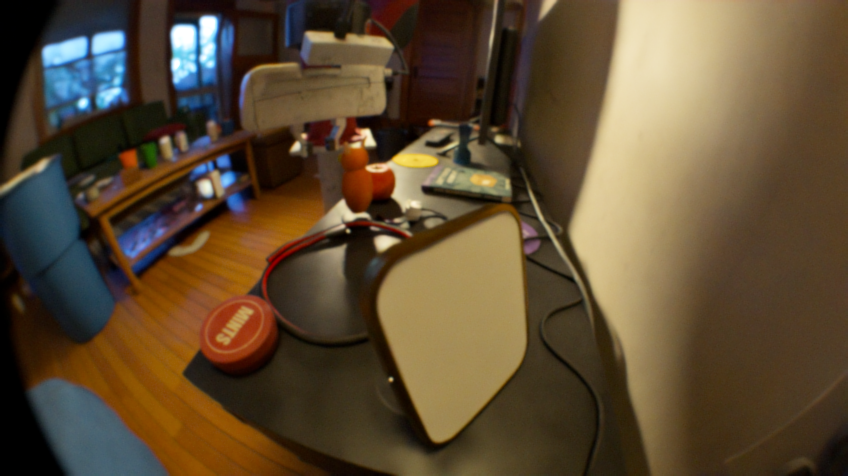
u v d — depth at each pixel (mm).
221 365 132
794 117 67
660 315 196
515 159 702
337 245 316
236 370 142
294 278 253
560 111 621
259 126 228
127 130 1066
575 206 469
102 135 798
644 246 243
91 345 292
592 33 401
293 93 242
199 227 1089
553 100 699
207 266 862
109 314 426
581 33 462
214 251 955
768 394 66
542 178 754
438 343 125
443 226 125
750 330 96
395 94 3395
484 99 536
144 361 405
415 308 112
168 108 1653
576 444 140
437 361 125
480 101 3326
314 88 261
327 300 236
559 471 123
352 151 315
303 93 251
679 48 173
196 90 2096
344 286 257
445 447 138
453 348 134
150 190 646
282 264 268
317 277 261
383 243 332
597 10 366
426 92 3433
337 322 216
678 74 183
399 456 128
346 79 286
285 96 236
